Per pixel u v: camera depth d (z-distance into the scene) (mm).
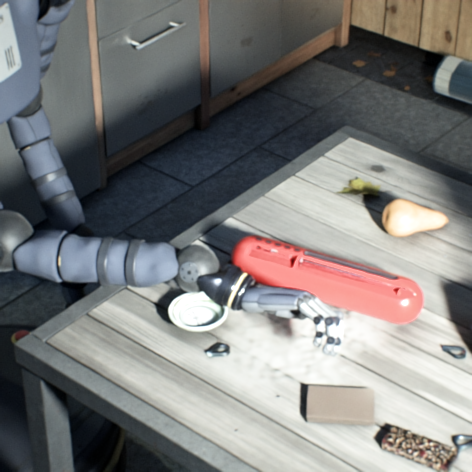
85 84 3511
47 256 1969
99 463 2596
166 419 1914
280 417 1917
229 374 1996
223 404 1940
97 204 3731
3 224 1980
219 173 3866
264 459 1846
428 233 2310
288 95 4259
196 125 4076
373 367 2009
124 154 3861
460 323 2099
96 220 3663
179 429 1896
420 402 1944
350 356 2031
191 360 2023
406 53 4494
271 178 2457
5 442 2560
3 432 2583
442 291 2168
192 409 1931
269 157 3940
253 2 4030
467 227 2322
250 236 2166
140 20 3651
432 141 4015
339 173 2472
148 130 3856
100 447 2558
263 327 2089
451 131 4063
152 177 3849
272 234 2305
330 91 4280
